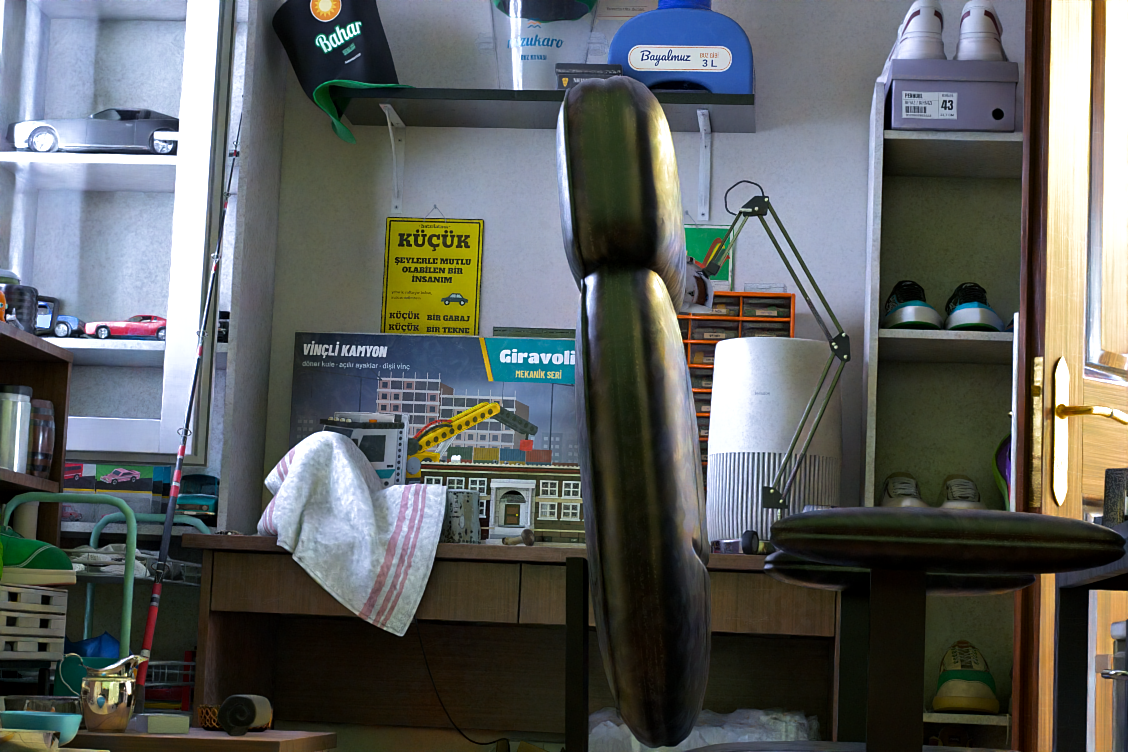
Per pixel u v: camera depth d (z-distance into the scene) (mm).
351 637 4567
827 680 4469
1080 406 3777
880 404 4561
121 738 3046
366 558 3955
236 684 4253
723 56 4489
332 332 4565
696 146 4676
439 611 3998
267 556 4039
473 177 4712
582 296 2022
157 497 4507
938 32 4341
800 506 4160
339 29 4522
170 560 4089
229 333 4417
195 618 4638
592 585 2025
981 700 4165
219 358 4516
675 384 2011
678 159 4677
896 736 1851
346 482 4029
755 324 4505
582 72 4471
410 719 4536
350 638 4567
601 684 4509
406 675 4548
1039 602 3742
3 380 4246
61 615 3777
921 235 4594
